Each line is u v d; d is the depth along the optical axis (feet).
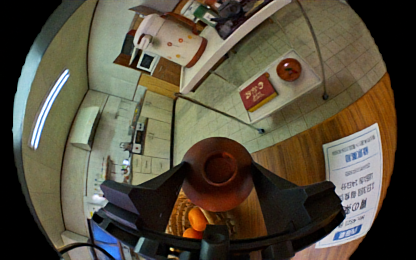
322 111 1.816
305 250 0.215
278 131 2.749
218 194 0.329
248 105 2.597
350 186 0.183
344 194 0.198
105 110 7.152
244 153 0.407
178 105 9.038
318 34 1.603
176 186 0.321
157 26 1.082
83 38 2.640
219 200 0.329
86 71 4.993
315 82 1.534
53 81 1.795
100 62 5.015
